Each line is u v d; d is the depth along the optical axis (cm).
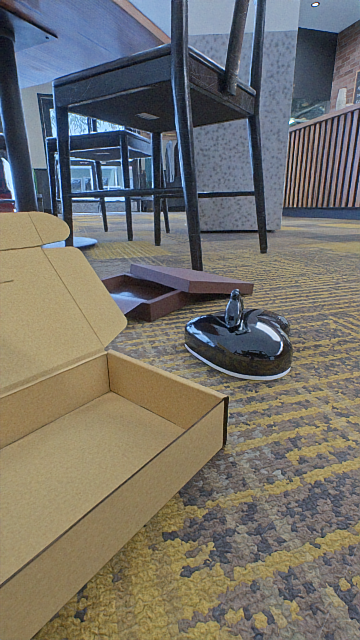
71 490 18.9
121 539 15.6
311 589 14.0
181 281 51.5
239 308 33.4
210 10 151.1
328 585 14.1
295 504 17.9
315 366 32.9
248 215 179.9
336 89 603.6
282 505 17.9
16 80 111.6
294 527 16.6
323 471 20.1
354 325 43.6
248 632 12.6
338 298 55.9
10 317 24.6
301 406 26.5
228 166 172.3
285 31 152.3
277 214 179.0
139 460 21.0
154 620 13.0
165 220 187.1
